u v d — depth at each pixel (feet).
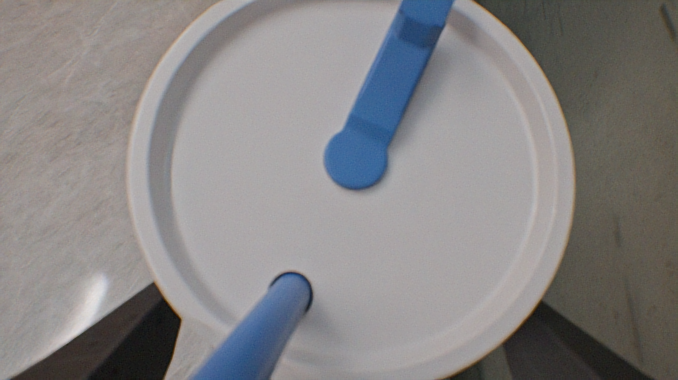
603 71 2.641
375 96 0.318
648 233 1.994
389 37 0.320
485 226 0.320
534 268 0.298
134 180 0.296
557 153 0.319
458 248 0.315
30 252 1.178
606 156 2.434
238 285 0.300
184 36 0.323
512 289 0.299
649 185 2.055
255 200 0.315
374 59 0.322
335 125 0.332
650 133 2.124
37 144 1.358
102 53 1.600
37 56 1.548
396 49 0.319
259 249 0.307
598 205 2.409
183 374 1.077
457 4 0.343
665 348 1.758
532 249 0.309
